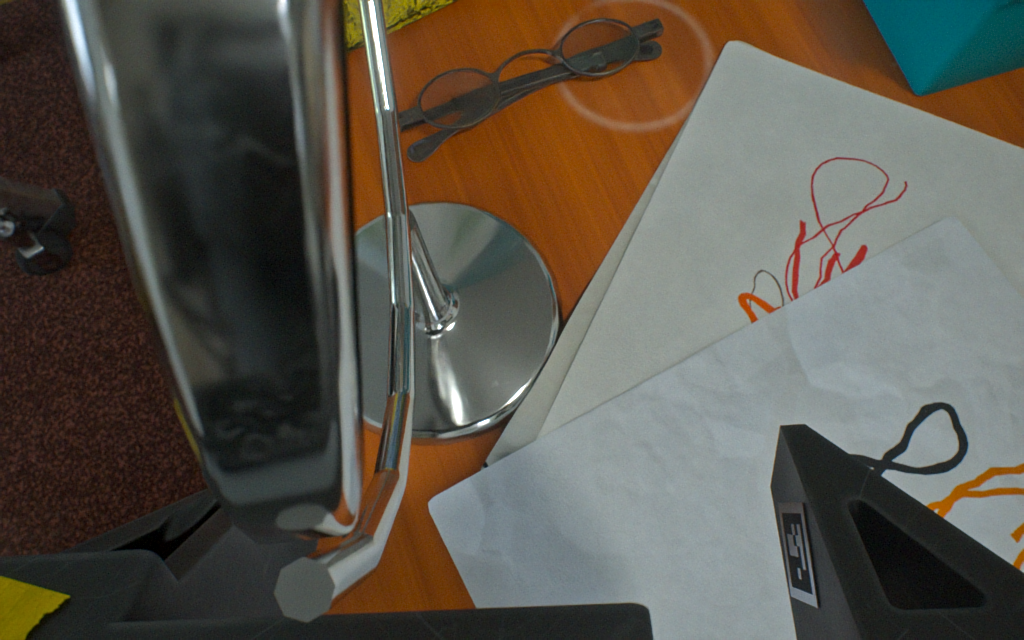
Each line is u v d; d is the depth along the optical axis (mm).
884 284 252
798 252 258
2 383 1096
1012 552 226
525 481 236
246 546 108
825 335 248
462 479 240
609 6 293
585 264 261
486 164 274
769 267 257
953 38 249
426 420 238
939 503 231
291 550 124
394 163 180
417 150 274
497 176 272
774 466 127
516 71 286
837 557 101
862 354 246
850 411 240
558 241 264
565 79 280
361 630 74
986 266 253
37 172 1201
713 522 232
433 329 242
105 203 1180
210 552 98
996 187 262
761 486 234
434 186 272
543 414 242
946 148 267
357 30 287
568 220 266
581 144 275
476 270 250
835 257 257
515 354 243
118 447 1061
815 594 108
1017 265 253
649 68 284
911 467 234
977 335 246
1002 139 269
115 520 1030
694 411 242
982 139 268
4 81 1257
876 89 278
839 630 100
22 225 1085
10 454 1063
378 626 74
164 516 110
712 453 238
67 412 1079
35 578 84
